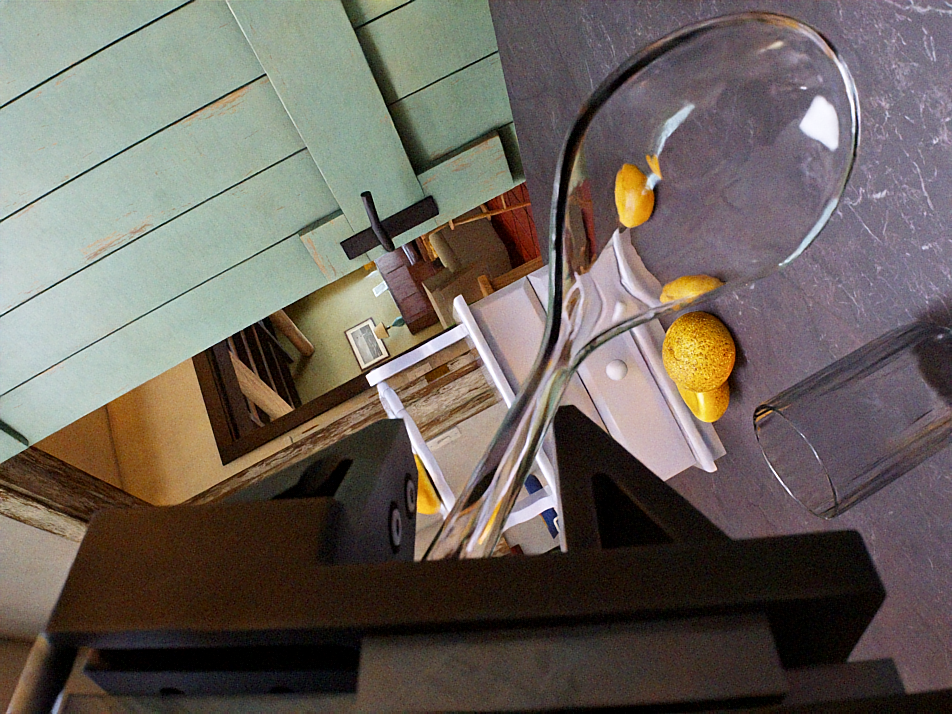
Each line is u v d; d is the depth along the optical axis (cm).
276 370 976.9
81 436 317.5
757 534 80.5
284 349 1044.6
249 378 655.4
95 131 87.3
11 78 78.5
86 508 178.6
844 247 38.4
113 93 84.9
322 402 328.1
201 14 82.7
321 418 325.9
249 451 325.2
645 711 6.3
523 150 94.6
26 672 7.2
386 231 115.2
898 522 47.3
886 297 36.9
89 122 86.2
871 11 27.9
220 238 106.4
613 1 49.1
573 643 6.6
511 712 6.3
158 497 324.9
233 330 120.2
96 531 7.9
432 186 113.6
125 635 7.0
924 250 32.3
